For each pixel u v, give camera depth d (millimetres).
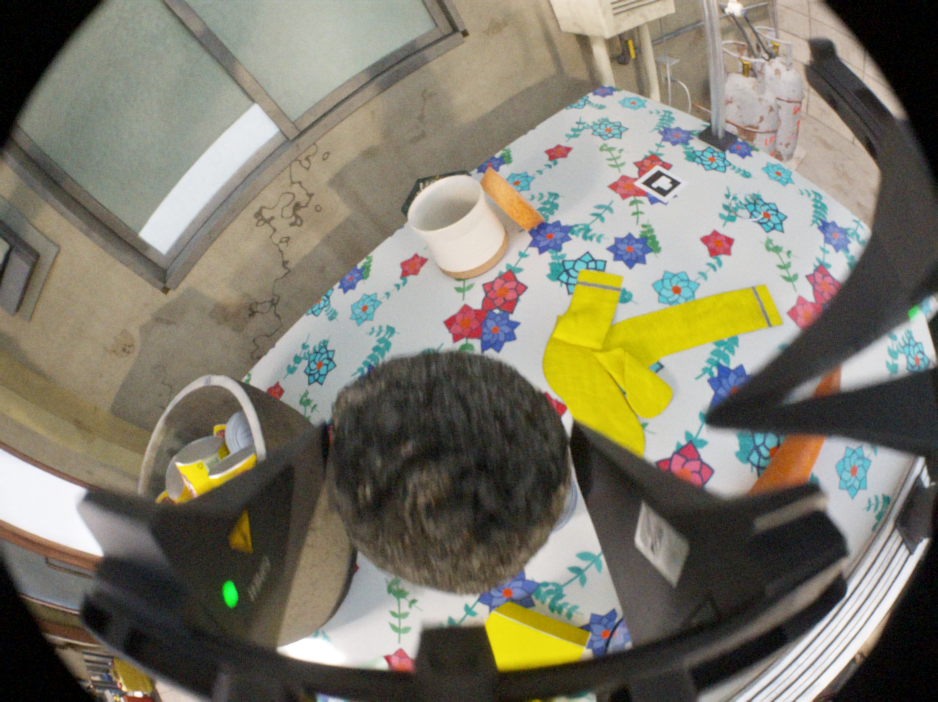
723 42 849
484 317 533
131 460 746
